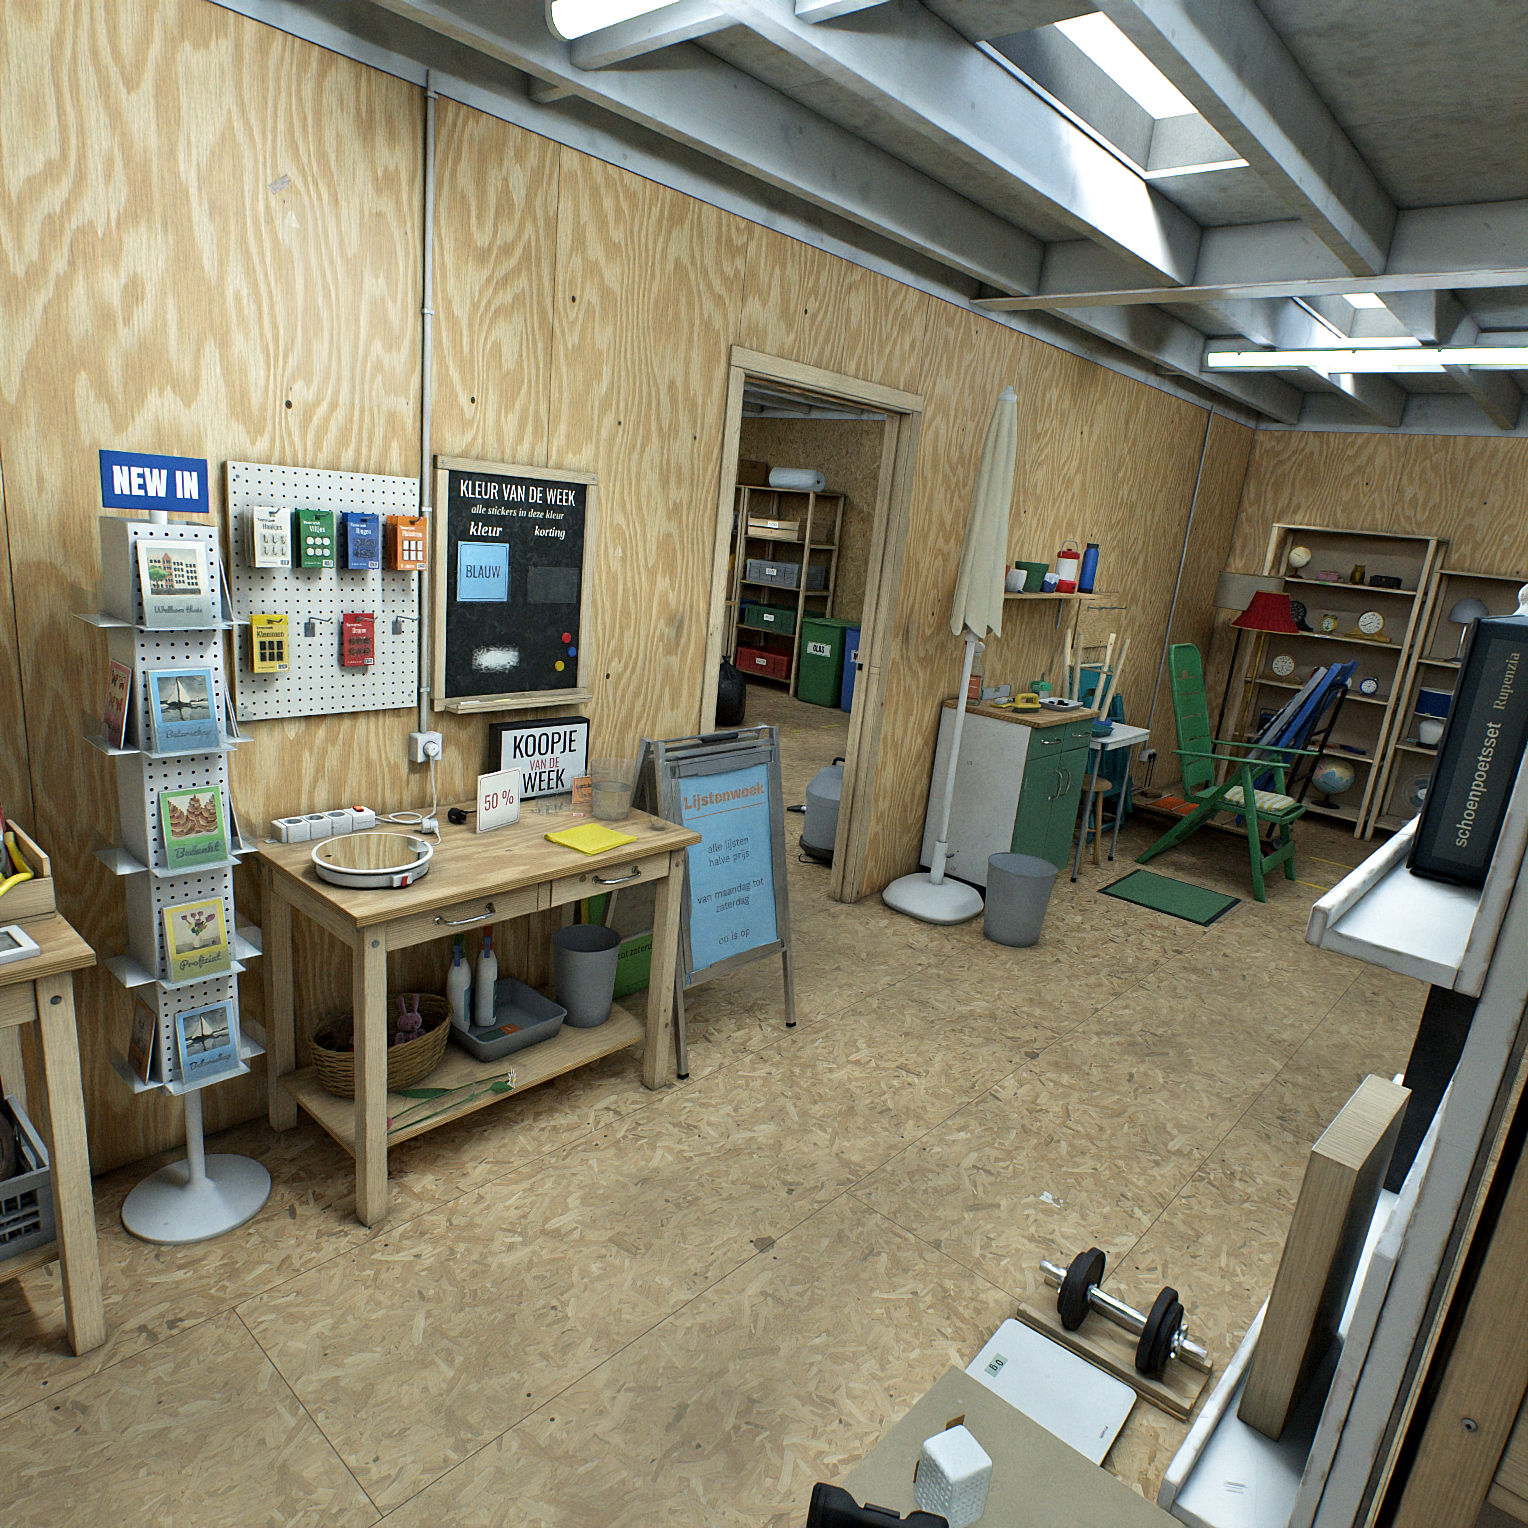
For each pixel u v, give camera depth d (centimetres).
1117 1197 257.6
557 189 253.3
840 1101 288.1
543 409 266.0
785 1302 212.6
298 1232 218.1
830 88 260.2
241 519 215.1
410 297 232.6
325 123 210.3
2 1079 200.9
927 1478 162.4
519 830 257.0
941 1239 236.1
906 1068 309.1
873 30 204.1
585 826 261.6
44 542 192.0
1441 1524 56.5
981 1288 222.0
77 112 179.7
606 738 310.6
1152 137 298.2
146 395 198.5
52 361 186.0
